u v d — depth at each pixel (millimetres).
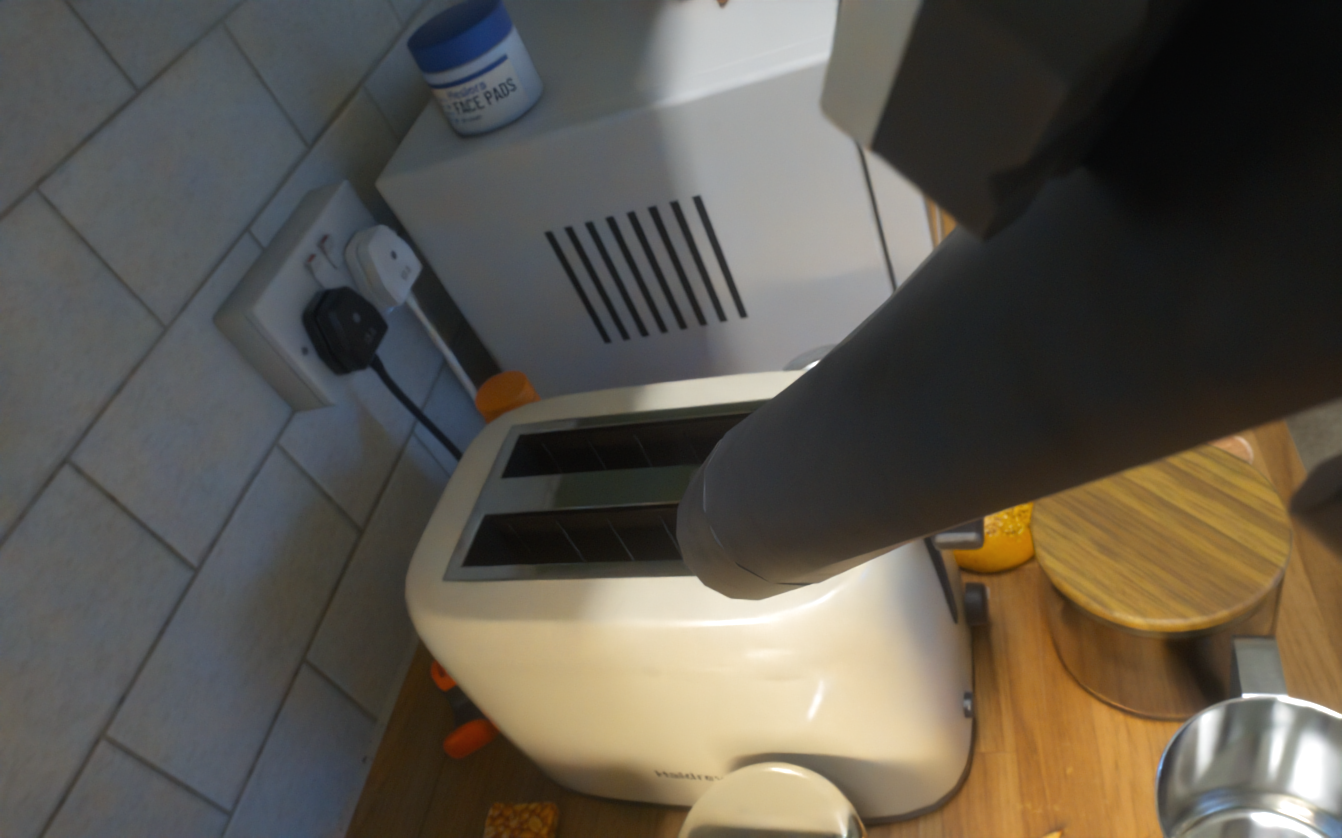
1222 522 424
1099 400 61
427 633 449
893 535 105
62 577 455
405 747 629
